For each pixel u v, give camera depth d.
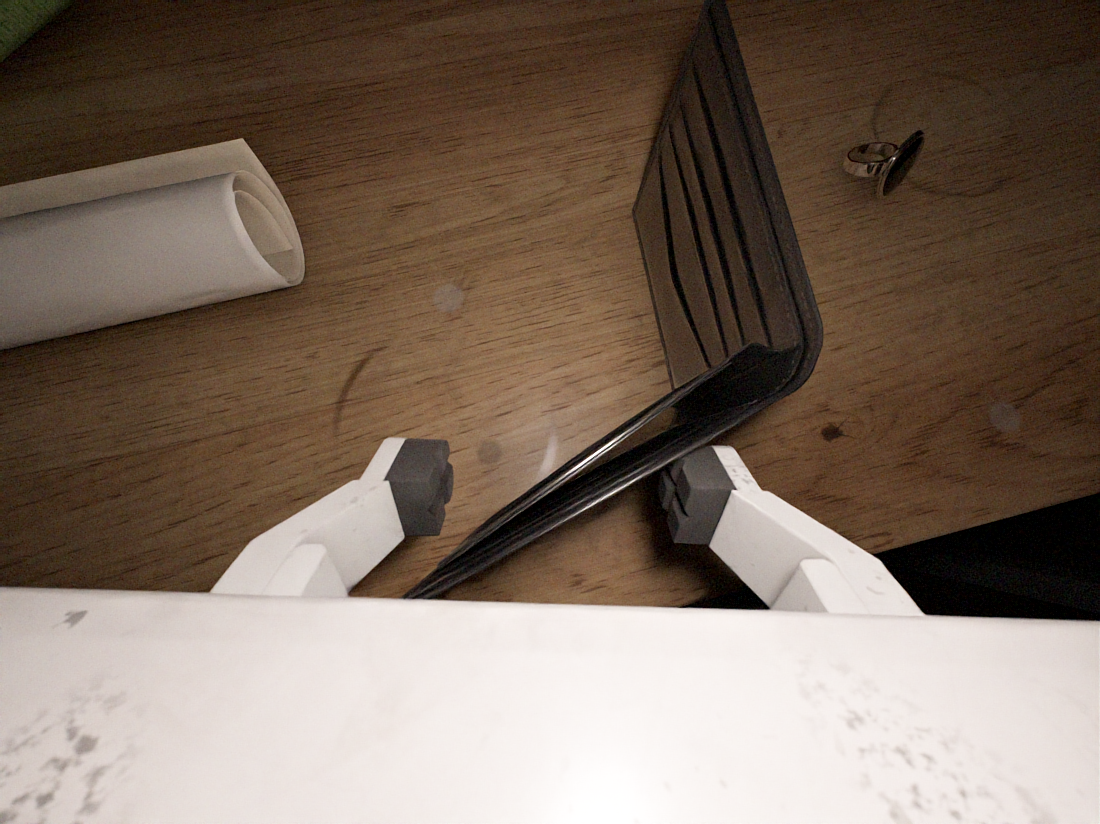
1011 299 0.182
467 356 0.175
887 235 0.187
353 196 0.189
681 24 0.208
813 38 0.207
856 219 0.188
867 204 0.190
